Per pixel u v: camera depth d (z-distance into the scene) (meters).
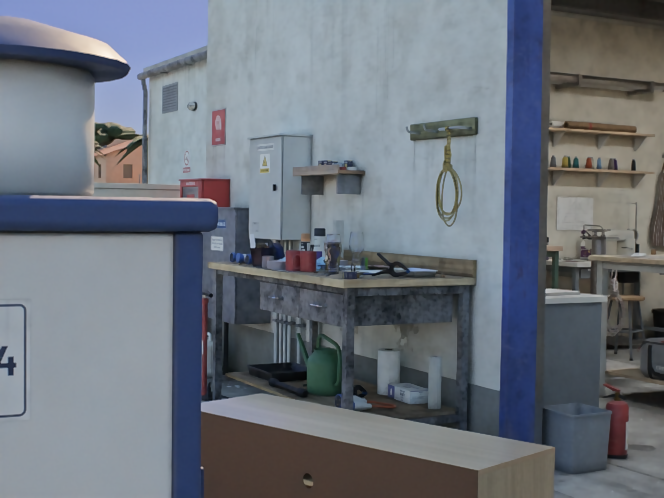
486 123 4.826
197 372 0.794
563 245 9.374
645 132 9.788
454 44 5.048
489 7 4.800
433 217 5.214
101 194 7.765
